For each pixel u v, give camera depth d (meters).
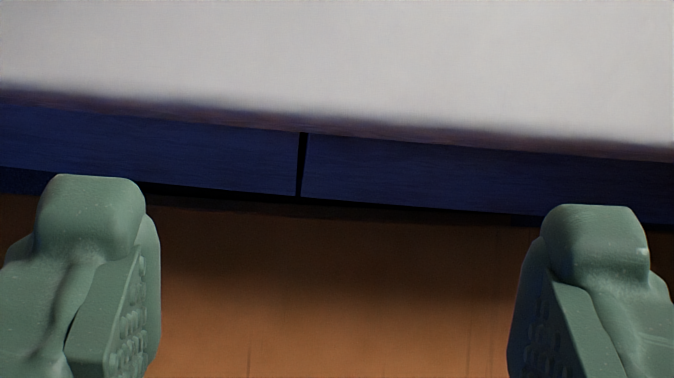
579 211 0.135
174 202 1.325
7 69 0.354
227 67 0.355
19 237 0.506
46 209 0.129
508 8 0.360
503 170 0.726
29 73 0.354
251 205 1.325
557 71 0.356
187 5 0.359
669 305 0.127
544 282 0.133
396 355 0.498
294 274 0.505
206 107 0.356
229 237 0.508
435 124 0.355
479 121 0.354
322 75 0.355
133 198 0.135
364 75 0.355
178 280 0.504
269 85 0.354
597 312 0.121
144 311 0.135
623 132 0.353
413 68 0.356
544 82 0.355
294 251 0.507
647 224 1.341
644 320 0.122
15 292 0.120
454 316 0.502
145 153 0.843
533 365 0.132
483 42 0.358
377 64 0.356
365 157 0.717
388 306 0.503
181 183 1.178
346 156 0.721
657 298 0.129
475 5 0.360
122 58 0.355
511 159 0.655
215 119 0.372
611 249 0.128
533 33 0.359
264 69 0.355
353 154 0.705
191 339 0.498
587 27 0.359
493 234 0.510
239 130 0.628
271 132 0.624
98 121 0.651
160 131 0.674
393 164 0.748
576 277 0.128
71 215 0.128
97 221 0.128
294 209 1.325
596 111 0.354
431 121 0.354
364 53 0.357
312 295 0.503
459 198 1.029
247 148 0.728
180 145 0.751
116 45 0.356
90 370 0.106
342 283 0.505
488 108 0.353
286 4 0.359
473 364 0.498
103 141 0.778
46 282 0.123
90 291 0.120
